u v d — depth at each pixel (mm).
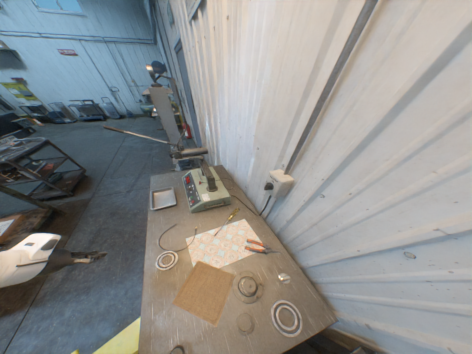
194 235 785
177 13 1287
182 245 738
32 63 4570
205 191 918
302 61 370
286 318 512
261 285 582
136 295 1154
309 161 452
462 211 216
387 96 250
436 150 220
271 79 492
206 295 566
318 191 449
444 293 264
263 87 524
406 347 363
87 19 4246
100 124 5543
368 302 420
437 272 263
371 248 345
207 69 1051
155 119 6196
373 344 456
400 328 358
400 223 291
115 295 1155
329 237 482
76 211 1891
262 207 940
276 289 582
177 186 1143
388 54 233
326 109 353
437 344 288
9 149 1744
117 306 1099
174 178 1236
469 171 200
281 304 530
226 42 680
